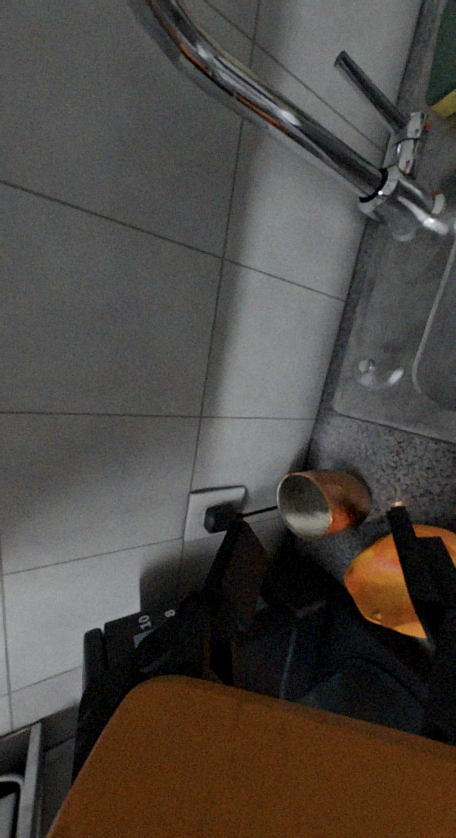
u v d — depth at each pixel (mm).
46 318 233
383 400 332
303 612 328
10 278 214
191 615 99
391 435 325
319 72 275
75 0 187
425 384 308
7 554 276
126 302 257
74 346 248
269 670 318
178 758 57
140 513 333
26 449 255
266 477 416
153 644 97
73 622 335
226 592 104
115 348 264
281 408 388
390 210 269
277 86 261
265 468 409
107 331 257
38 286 224
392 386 323
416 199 266
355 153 231
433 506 286
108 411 279
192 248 269
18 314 223
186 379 308
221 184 264
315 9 256
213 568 110
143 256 252
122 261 246
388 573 288
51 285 227
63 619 328
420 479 297
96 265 238
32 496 270
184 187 251
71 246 226
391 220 282
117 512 318
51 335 238
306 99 277
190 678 76
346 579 303
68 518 293
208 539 399
